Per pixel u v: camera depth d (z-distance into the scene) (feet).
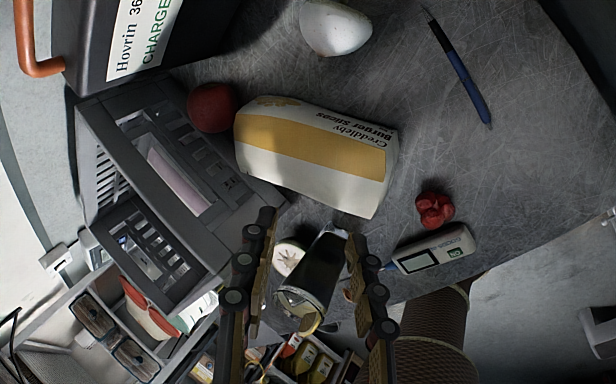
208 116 1.120
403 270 1.262
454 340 2.521
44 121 1.051
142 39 0.749
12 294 1.664
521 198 0.928
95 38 0.592
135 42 0.733
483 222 1.047
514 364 5.365
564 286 3.915
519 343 4.985
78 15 0.519
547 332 4.519
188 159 1.199
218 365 0.328
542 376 5.171
